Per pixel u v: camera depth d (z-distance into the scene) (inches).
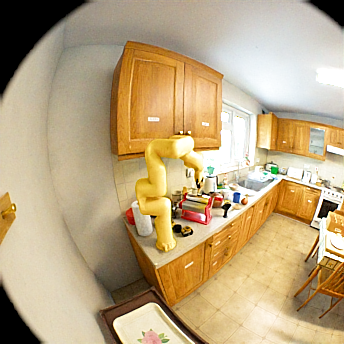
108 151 33.24
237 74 48.93
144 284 49.97
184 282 37.17
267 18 9.38
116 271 42.94
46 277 7.38
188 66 29.17
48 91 11.52
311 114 77.46
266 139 92.03
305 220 90.13
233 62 38.27
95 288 27.69
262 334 25.53
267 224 96.34
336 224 34.37
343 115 45.43
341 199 60.35
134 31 16.12
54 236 16.37
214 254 45.24
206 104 38.56
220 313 38.09
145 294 23.64
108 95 27.16
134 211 30.43
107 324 13.42
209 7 9.76
